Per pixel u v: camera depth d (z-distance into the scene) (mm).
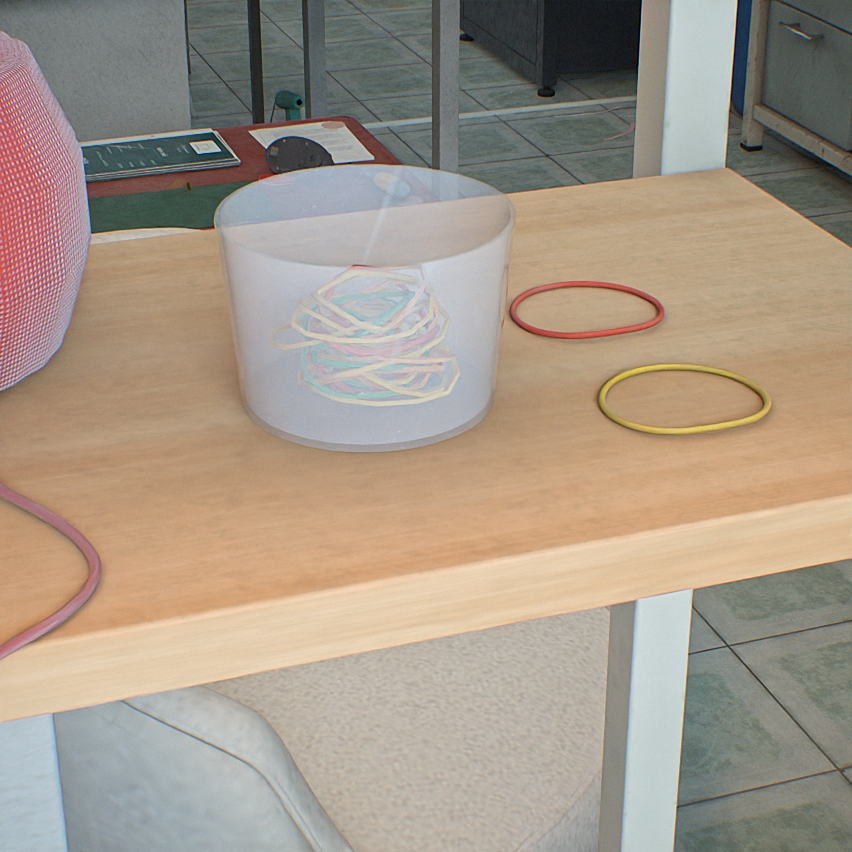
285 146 2850
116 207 2739
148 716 1464
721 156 642
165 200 2767
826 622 2643
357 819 1637
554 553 408
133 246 574
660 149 635
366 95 5000
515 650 1864
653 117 637
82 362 496
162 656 385
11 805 930
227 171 2896
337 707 1761
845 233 4052
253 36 4490
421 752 1711
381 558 404
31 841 943
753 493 430
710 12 616
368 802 1655
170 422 464
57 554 406
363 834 1624
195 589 393
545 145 4609
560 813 1680
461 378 487
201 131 3046
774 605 2684
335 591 393
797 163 4482
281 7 5875
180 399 476
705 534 420
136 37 3203
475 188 4320
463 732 1742
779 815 2254
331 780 1673
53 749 924
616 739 758
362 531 415
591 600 417
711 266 559
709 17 617
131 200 2767
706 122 634
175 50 3240
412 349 468
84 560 403
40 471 440
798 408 471
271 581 395
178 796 1451
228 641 389
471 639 1873
